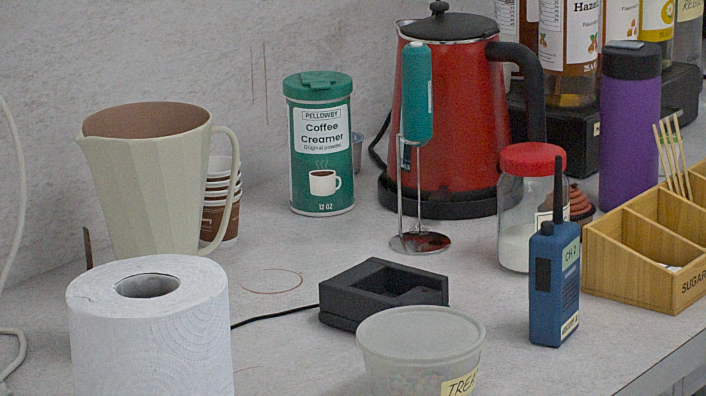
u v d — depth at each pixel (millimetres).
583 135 2070
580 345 1635
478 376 1578
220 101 2038
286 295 1777
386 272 1725
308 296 1772
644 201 1820
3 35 1752
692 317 1689
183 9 1957
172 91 1969
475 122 1957
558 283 1604
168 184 1703
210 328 1207
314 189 1985
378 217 1991
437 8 1972
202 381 1211
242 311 1740
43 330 1711
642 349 1622
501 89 1981
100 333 1187
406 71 1821
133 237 1731
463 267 1834
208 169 1929
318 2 2149
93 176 1725
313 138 1964
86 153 1712
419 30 1949
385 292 1730
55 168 1846
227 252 1900
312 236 1939
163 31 1938
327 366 1609
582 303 1731
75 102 1851
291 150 1989
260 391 1563
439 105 1948
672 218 1839
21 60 1778
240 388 1570
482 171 1973
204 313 1199
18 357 1632
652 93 1917
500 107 1980
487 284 1787
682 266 1756
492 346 1639
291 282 1810
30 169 1818
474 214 1972
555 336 1623
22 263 1835
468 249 1884
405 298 1668
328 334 1679
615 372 1576
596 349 1625
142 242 1732
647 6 2210
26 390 1581
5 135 1781
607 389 1543
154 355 1186
